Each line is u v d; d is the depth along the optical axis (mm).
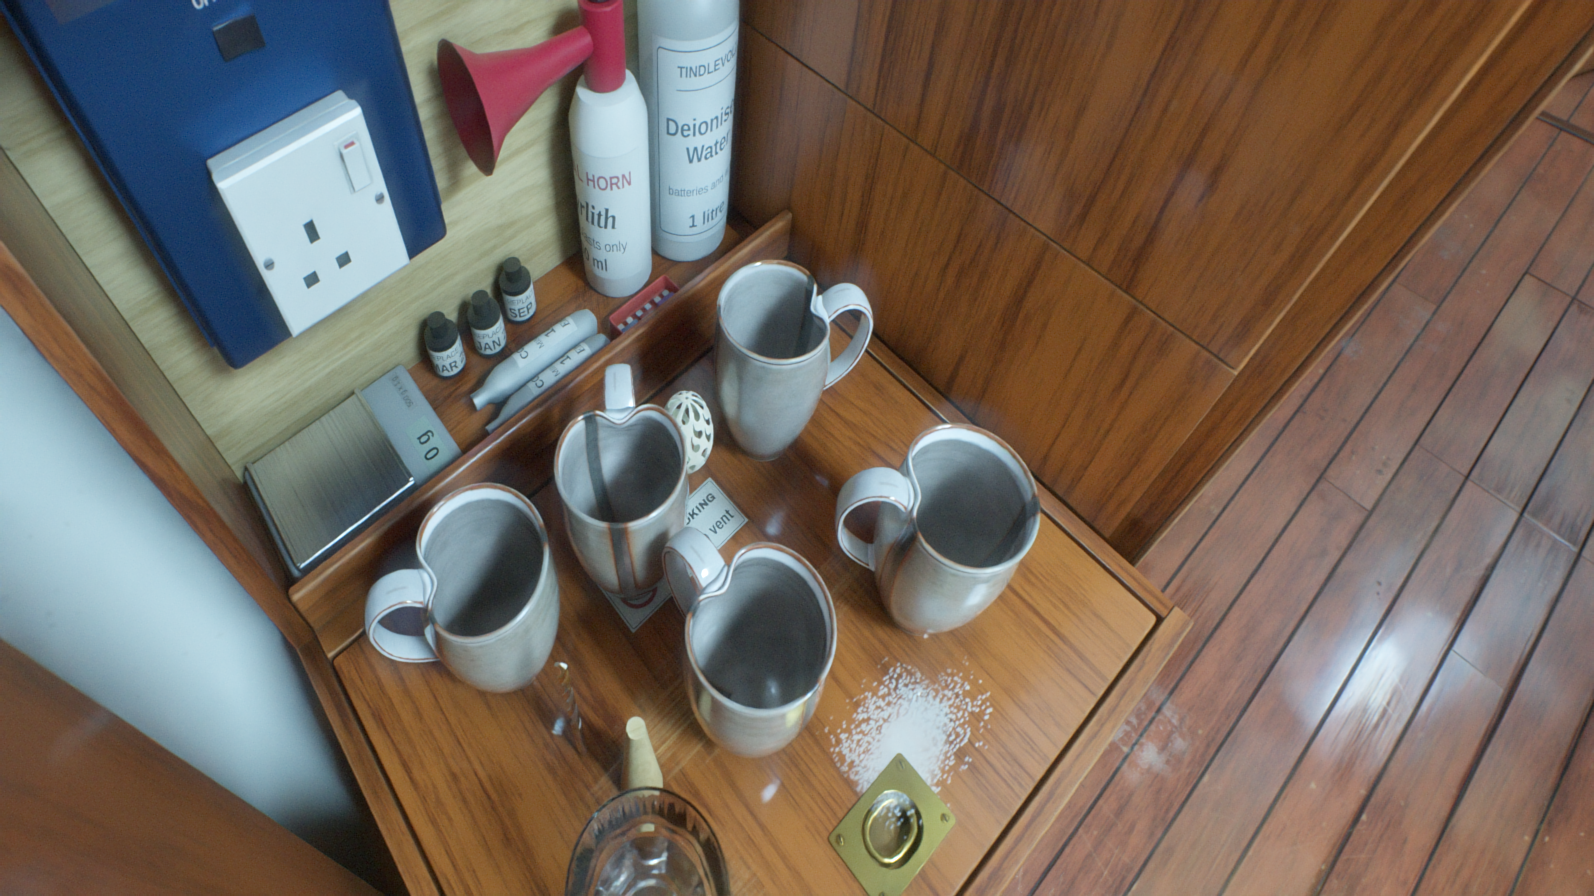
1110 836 871
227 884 278
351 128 390
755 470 555
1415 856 849
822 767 452
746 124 627
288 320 426
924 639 488
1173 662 966
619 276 624
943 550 496
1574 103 1469
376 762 464
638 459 494
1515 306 1230
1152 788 894
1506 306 1230
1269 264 362
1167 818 878
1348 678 950
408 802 451
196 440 462
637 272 630
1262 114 338
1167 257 400
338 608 506
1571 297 1236
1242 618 991
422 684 486
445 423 587
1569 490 1065
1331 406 1148
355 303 545
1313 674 952
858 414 576
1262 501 1074
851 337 617
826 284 636
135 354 416
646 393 594
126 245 422
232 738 662
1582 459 1088
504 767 459
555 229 640
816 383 486
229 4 345
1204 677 956
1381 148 310
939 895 416
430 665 492
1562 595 990
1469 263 1280
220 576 608
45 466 510
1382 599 997
